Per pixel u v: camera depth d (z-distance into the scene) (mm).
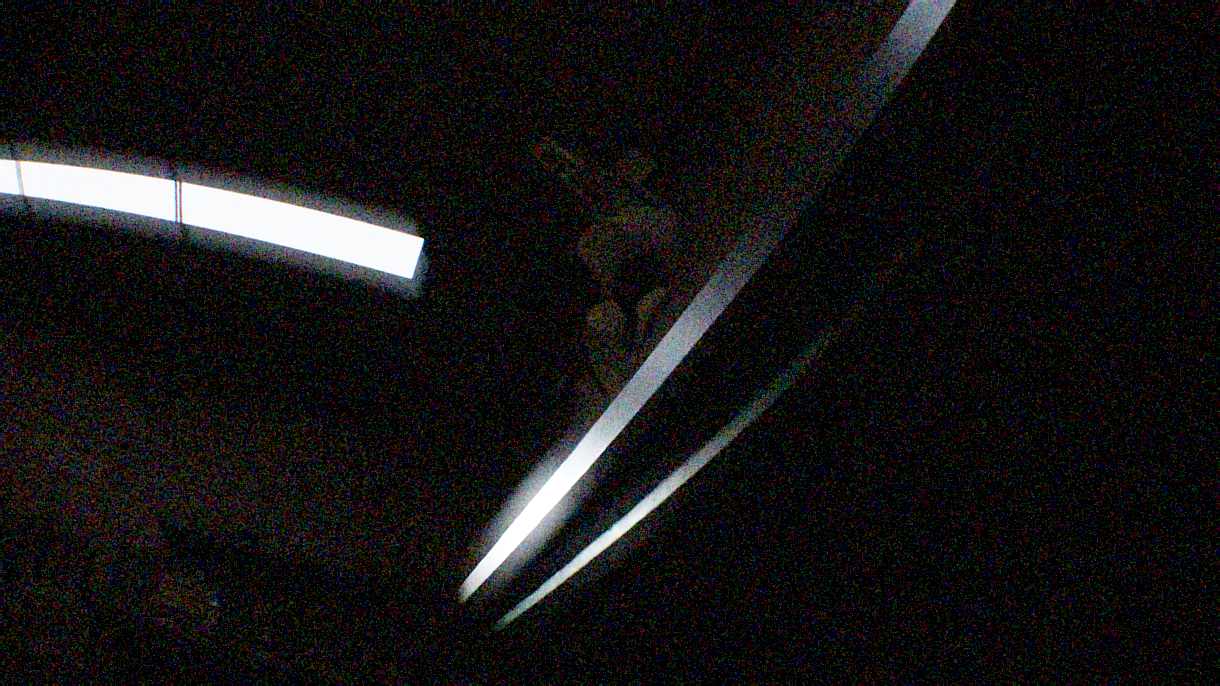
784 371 336
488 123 2193
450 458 3281
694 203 1749
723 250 1509
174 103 1946
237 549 2351
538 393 2984
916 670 618
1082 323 292
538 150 786
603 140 2239
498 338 3260
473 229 2659
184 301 3020
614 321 1063
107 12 1409
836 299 298
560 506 548
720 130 1655
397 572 2775
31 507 2001
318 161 2321
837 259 298
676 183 1922
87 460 2322
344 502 2875
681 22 1744
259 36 1753
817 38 1145
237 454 2764
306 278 2912
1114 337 292
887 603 668
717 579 700
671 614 819
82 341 2650
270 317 3145
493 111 2145
